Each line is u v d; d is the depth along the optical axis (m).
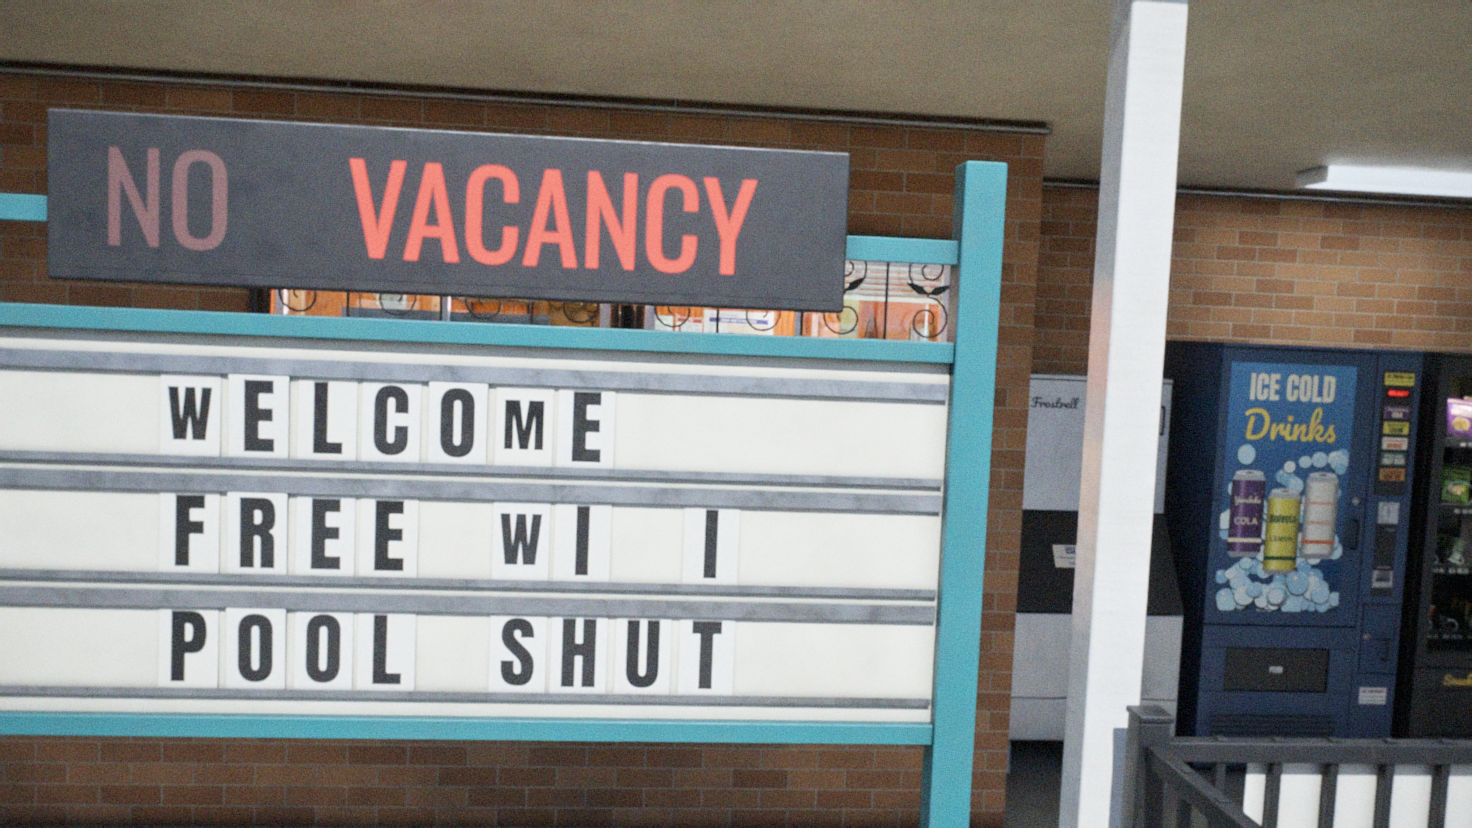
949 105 3.824
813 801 4.175
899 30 2.900
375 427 1.848
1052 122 4.048
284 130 1.758
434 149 1.778
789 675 1.941
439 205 1.783
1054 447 4.904
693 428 1.895
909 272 4.008
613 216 1.807
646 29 2.997
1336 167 4.759
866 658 1.950
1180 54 1.779
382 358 1.845
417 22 3.025
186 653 1.850
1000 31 2.868
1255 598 4.820
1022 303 4.100
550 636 1.902
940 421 1.929
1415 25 2.662
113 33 3.299
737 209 1.823
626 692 1.915
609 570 1.897
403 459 1.855
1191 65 3.135
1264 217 5.556
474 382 1.850
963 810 1.953
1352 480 4.817
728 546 1.912
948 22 2.806
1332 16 2.618
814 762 4.164
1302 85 3.316
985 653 4.187
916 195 4.039
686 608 1.908
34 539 1.820
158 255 1.755
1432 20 2.616
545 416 1.870
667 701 1.917
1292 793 1.823
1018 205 4.072
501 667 1.895
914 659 1.957
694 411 1.893
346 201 1.773
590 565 1.894
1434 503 4.813
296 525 1.850
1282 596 4.829
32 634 1.831
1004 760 4.224
